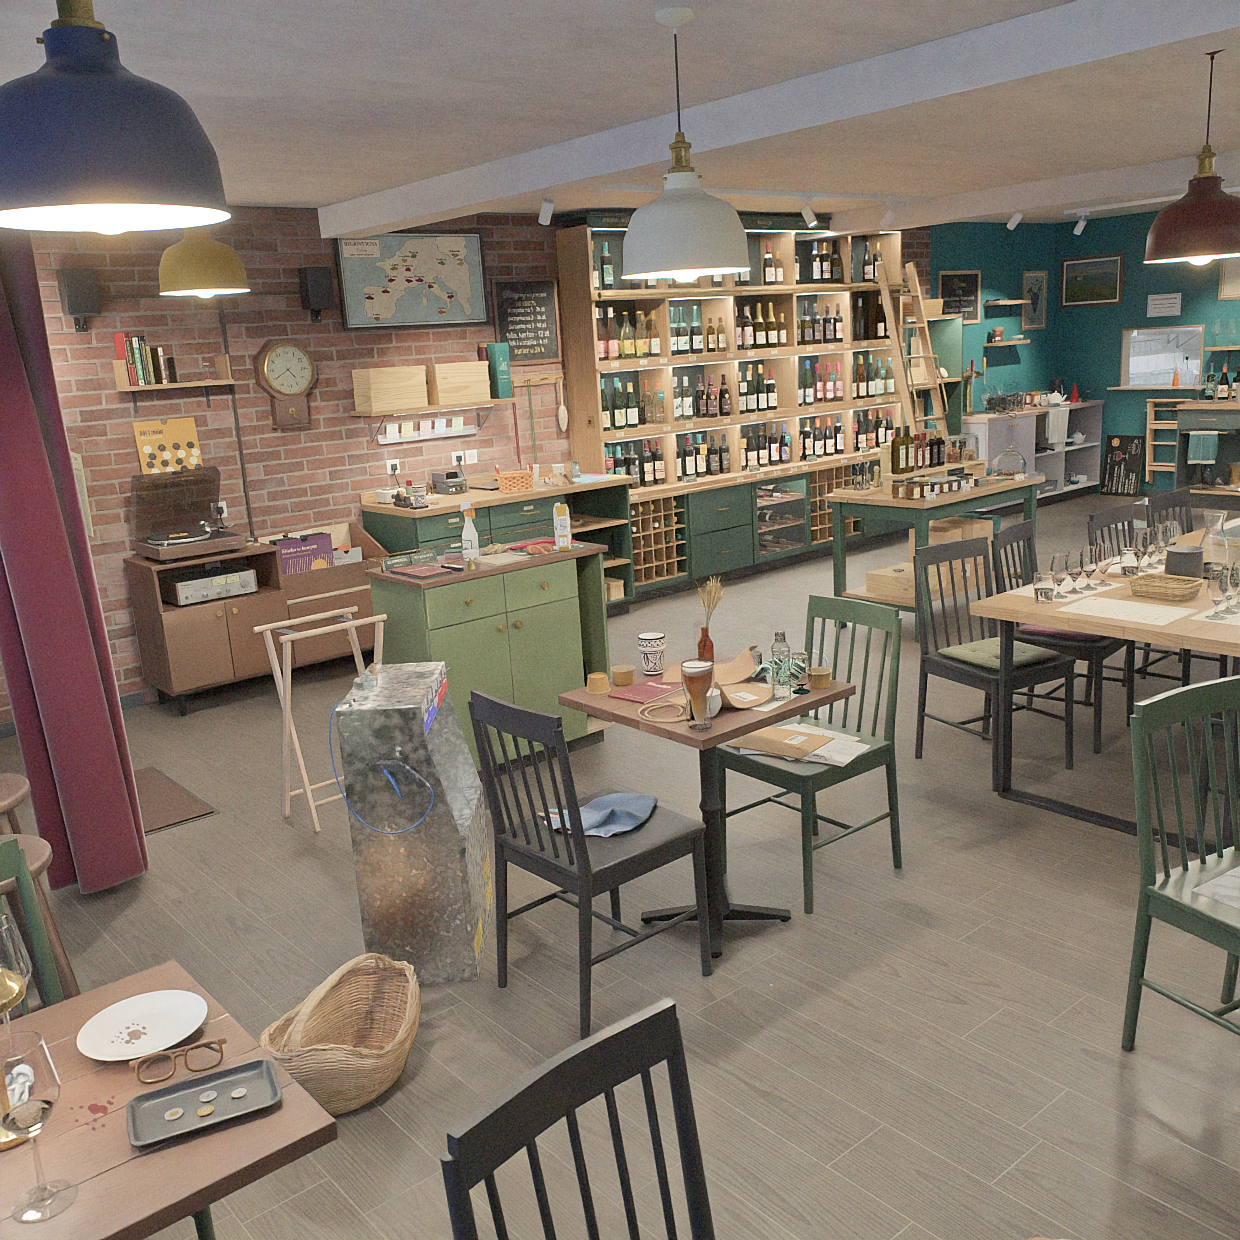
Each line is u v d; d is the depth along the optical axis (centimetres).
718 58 356.6
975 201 782.9
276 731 574.2
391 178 561.3
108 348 596.7
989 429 1010.7
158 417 617.4
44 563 371.6
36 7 268.2
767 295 884.0
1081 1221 235.6
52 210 187.0
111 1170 154.9
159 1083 172.8
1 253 358.3
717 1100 278.6
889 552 923.4
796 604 769.8
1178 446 1032.1
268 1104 163.9
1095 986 316.0
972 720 467.3
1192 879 275.5
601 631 517.0
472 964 336.4
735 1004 317.5
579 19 303.8
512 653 482.3
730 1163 257.4
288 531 672.1
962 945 340.4
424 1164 263.2
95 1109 167.7
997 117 496.9
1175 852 390.1
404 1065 299.8
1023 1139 259.5
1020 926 349.0
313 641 642.3
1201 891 269.5
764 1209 243.5
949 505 658.2
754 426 903.2
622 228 752.8
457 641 464.1
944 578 690.9
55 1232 144.5
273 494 663.5
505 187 523.0
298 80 352.1
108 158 161.1
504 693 482.5
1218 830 284.6
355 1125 277.9
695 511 816.7
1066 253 1128.2
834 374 910.4
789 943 347.1
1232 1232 230.8
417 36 310.7
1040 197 748.3
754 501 853.4
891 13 317.7
